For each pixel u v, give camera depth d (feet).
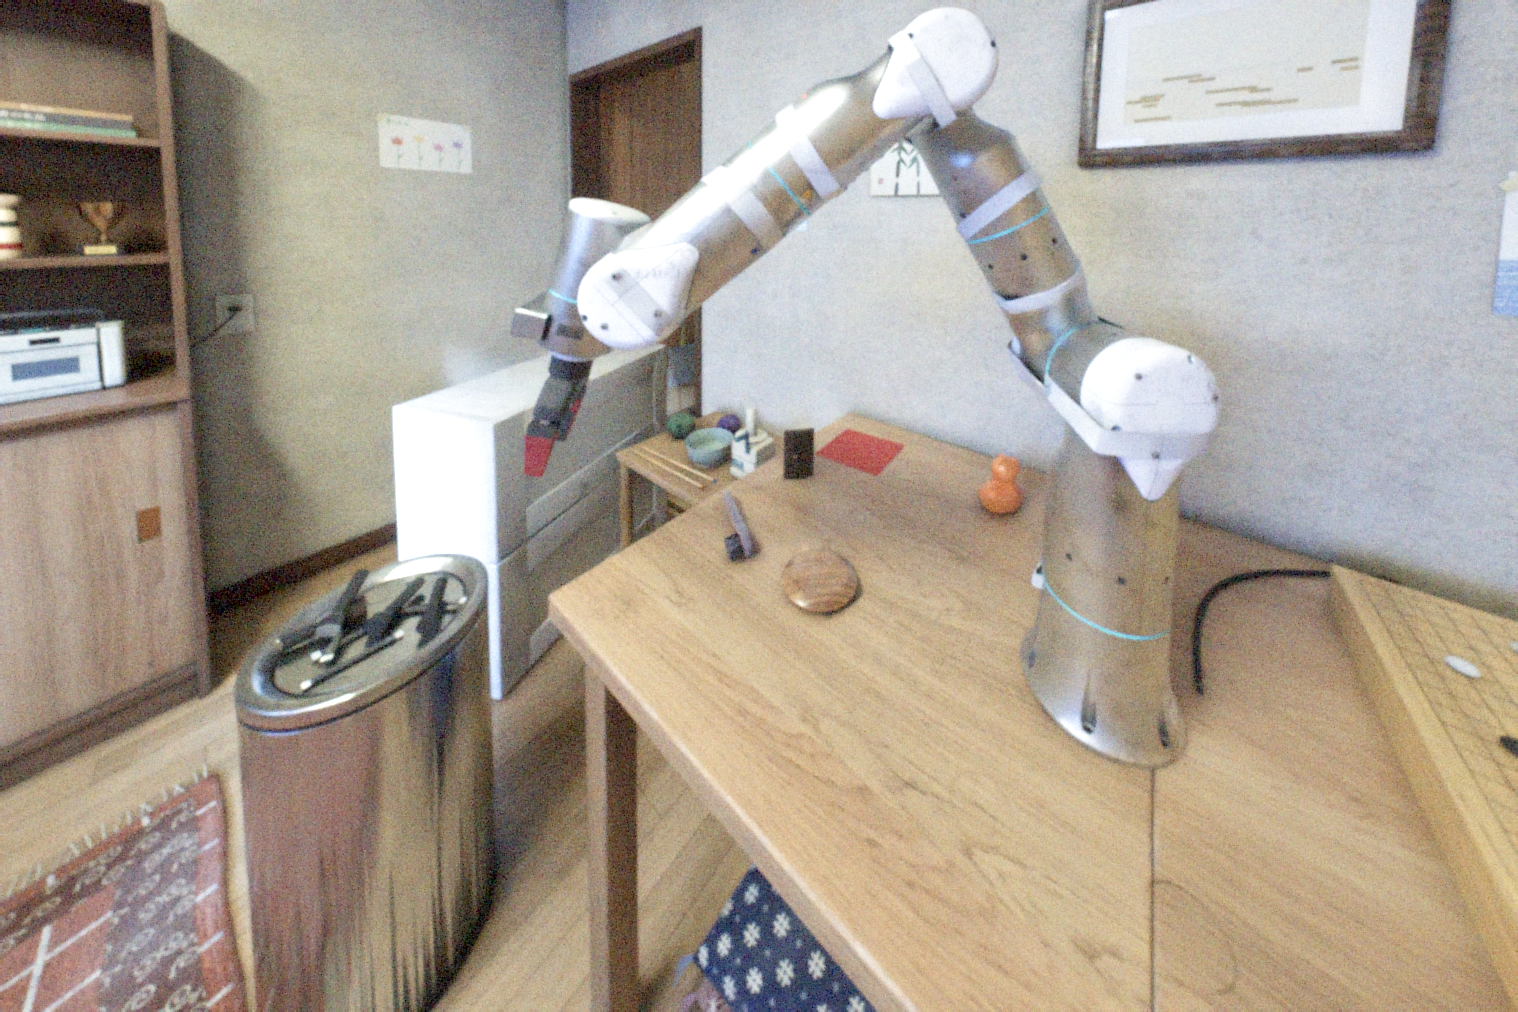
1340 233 2.333
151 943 2.566
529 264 6.915
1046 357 1.747
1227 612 2.050
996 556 2.371
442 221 6.042
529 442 1.809
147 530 3.697
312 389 5.174
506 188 6.618
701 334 5.441
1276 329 2.488
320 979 2.116
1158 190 2.773
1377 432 2.285
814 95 1.460
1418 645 1.680
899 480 3.055
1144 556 1.470
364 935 2.174
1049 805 1.358
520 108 6.710
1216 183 2.612
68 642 3.422
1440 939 1.114
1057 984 1.038
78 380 3.594
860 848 1.258
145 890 2.765
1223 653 1.852
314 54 5.055
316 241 5.140
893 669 1.763
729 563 2.293
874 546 2.430
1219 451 2.652
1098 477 1.504
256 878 2.090
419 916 2.321
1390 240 2.235
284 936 2.083
